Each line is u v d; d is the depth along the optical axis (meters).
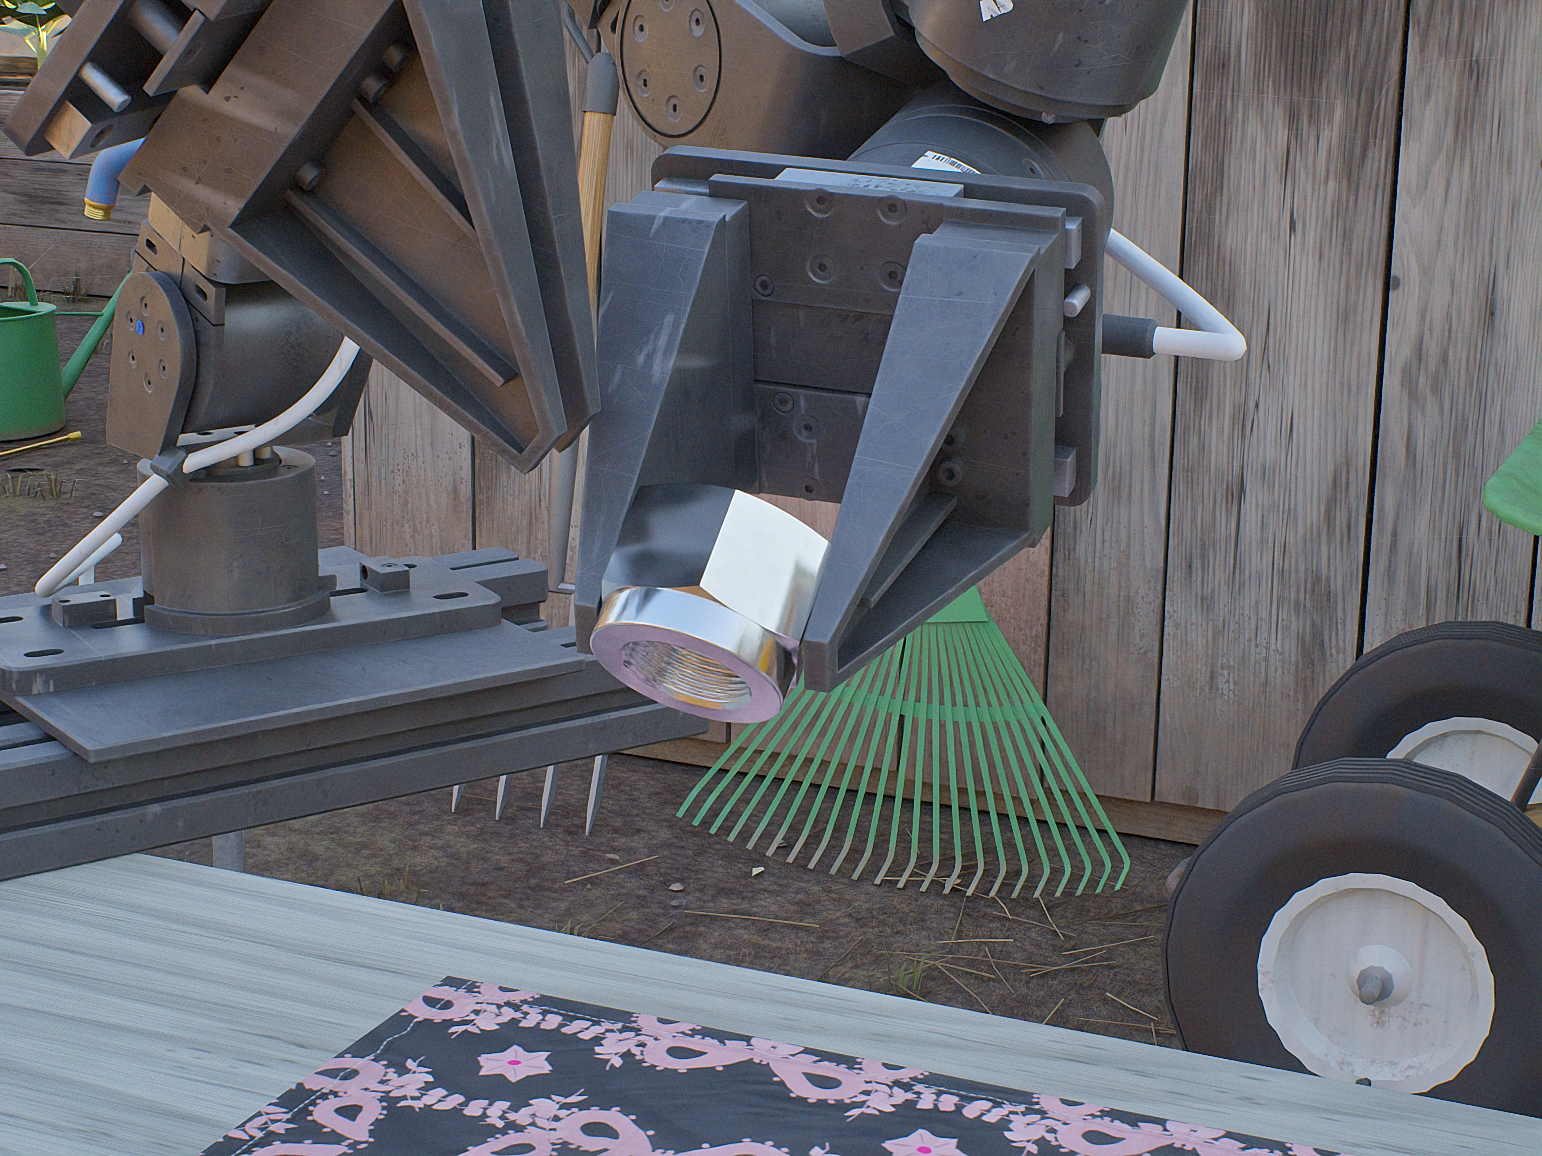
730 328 0.594
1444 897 2.407
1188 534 3.233
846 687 3.249
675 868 3.250
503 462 3.585
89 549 0.992
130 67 0.518
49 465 5.209
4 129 0.508
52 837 0.918
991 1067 0.787
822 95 0.680
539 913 3.111
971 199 0.580
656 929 3.069
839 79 0.680
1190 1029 2.529
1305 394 3.138
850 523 0.539
